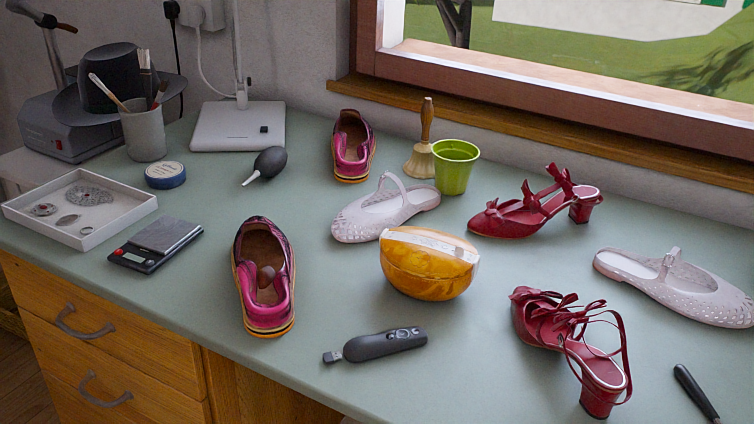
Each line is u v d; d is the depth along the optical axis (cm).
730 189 110.4
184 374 93.5
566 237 105.5
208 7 143.8
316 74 143.2
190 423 100.5
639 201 117.1
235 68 136.9
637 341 84.2
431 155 120.6
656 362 80.9
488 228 103.4
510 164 129.6
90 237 96.3
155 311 85.4
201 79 162.3
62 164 156.6
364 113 141.8
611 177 120.2
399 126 138.8
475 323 86.0
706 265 100.1
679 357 81.9
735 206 111.4
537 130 121.9
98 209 106.2
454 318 86.7
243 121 135.9
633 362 80.8
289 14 139.0
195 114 143.3
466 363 79.4
